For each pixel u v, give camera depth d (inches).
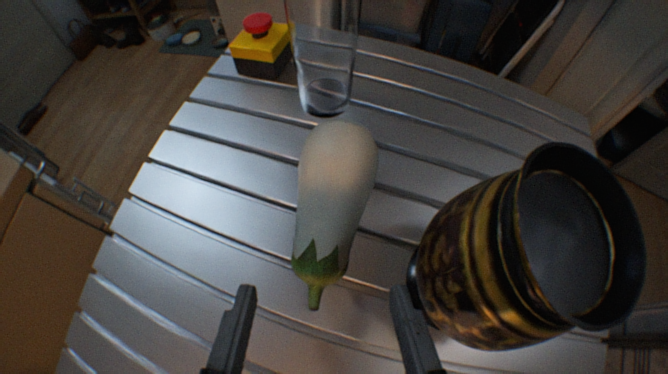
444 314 6.09
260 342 9.17
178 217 11.78
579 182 4.88
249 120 13.45
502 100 14.14
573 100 30.14
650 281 32.82
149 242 10.77
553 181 4.94
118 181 44.14
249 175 12.11
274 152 12.61
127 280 10.00
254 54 13.21
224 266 10.40
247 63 13.97
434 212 11.26
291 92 14.20
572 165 4.73
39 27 47.72
